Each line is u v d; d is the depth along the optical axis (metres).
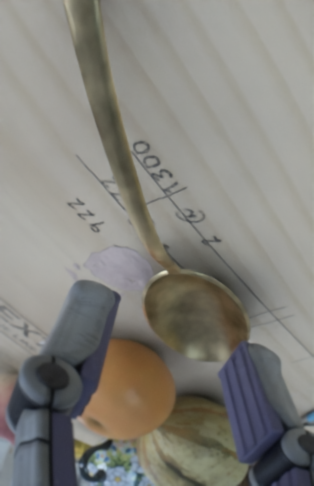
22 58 0.129
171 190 0.153
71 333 0.067
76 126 0.142
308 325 0.198
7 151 0.150
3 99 0.138
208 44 0.123
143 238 0.129
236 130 0.138
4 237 0.180
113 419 0.161
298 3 0.114
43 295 0.204
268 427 0.065
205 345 0.192
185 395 0.266
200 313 0.189
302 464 0.056
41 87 0.134
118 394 0.167
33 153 0.150
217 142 0.141
